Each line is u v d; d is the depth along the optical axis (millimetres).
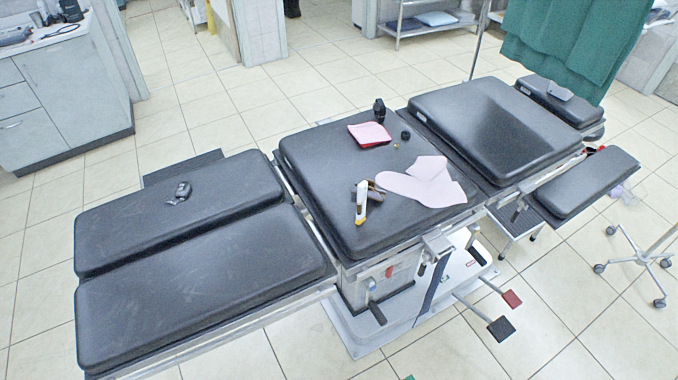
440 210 894
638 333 1442
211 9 3587
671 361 1343
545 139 1096
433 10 3744
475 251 1037
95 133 2296
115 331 664
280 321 1555
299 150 1048
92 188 2138
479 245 1700
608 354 1386
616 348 1402
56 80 1925
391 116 1168
